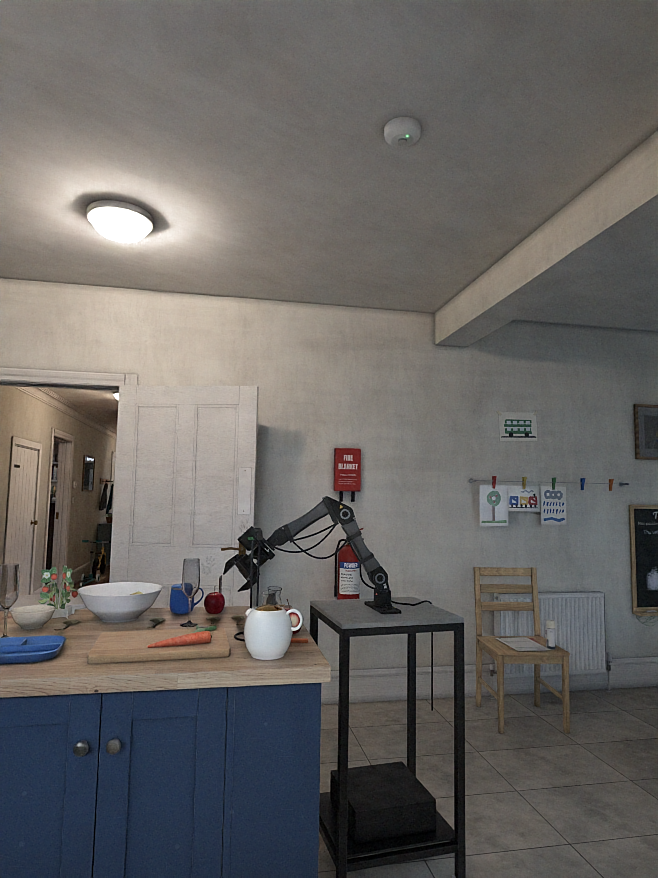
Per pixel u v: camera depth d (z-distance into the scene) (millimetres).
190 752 1389
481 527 3949
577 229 2417
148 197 2496
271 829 1402
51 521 7720
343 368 3859
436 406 3964
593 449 4172
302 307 3841
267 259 3138
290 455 3736
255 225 2741
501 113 1910
